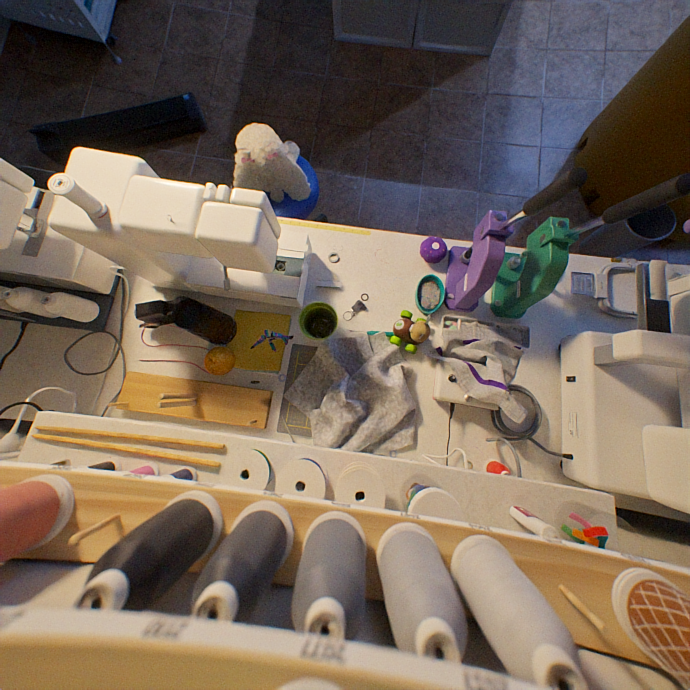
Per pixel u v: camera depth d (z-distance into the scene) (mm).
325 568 221
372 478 434
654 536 654
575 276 797
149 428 491
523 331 763
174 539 243
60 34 1880
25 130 1753
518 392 735
